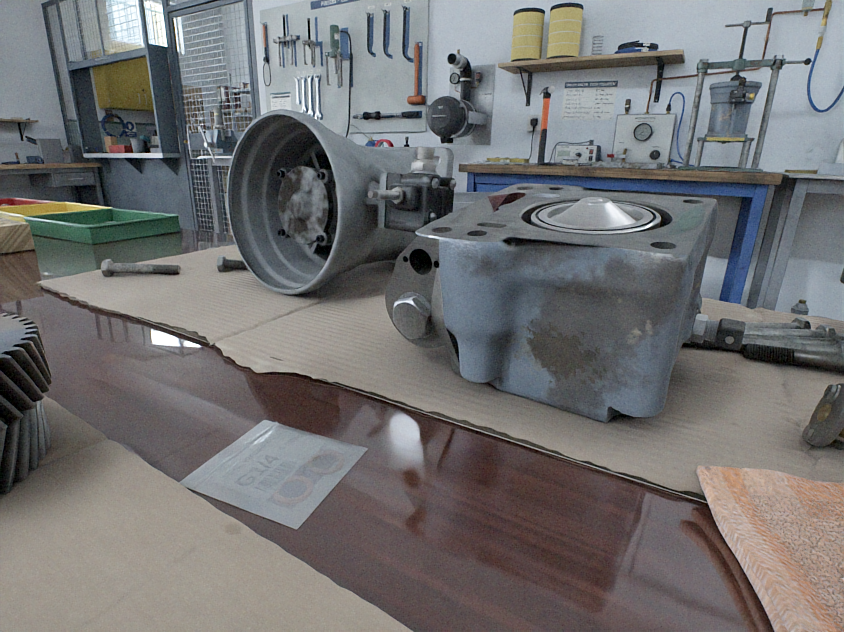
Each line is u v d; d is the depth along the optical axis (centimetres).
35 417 20.8
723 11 206.0
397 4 281.8
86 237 78.6
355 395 30.0
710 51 212.6
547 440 24.8
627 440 24.8
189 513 18.3
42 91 502.1
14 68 477.0
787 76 200.9
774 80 176.5
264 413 27.8
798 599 14.8
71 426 24.0
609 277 22.0
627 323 22.6
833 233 207.7
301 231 50.5
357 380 31.2
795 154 207.1
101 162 492.7
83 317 43.4
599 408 25.7
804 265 216.6
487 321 25.6
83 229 78.3
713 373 32.7
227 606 14.5
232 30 664.7
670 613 15.7
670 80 223.9
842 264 209.0
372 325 41.2
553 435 25.2
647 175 187.2
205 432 25.8
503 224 26.4
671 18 216.7
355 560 17.7
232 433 25.7
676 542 18.7
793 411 28.0
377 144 287.5
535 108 259.9
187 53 633.5
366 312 44.5
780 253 174.8
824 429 23.4
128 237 83.4
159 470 22.6
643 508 20.5
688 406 28.3
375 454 24.1
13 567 15.6
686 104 223.3
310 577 15.7
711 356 35.5
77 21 458.9
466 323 26.2
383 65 297.9
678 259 20.0
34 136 503.9
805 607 14.6
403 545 18.5
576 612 15.7
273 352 35.5
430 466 23.2
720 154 221.8
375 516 20.0
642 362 22.7
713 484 19.8
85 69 472.6
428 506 20.6
